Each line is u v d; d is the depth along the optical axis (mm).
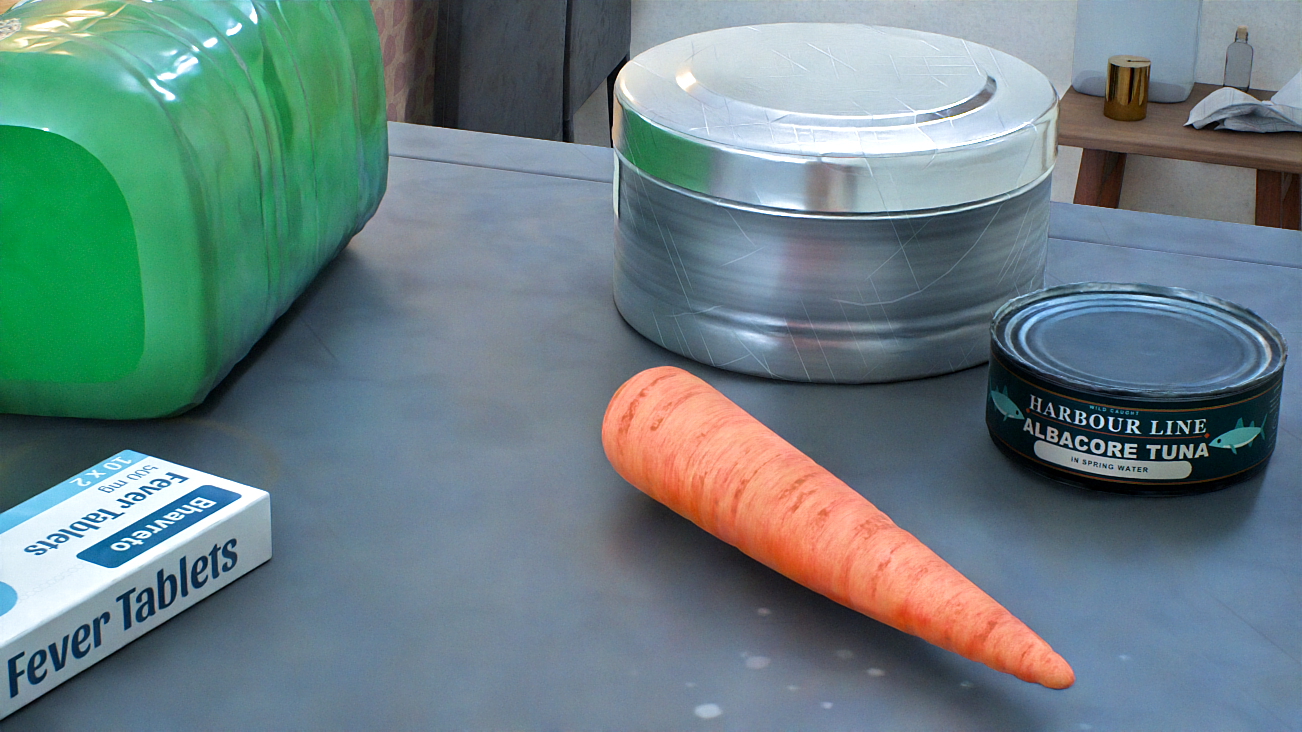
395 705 701
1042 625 745
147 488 764
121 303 821
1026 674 698
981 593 715
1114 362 830
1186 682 719
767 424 858
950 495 816
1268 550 788
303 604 748
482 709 700
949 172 864
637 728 693
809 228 866
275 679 712
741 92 895
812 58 928
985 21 4572
